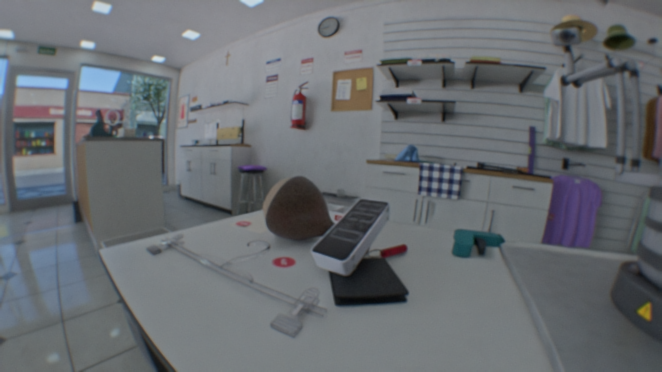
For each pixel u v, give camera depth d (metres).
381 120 2.014
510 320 0.199
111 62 2.619
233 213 2.765
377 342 0.194
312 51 2.306
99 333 0.641
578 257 0.300
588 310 0.156
